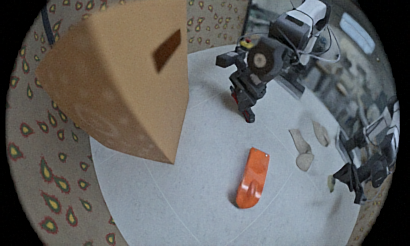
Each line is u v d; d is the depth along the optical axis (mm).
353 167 140
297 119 378
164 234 189
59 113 159
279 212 216
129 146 203
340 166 266
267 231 192
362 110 585
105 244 98
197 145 310
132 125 119
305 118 385
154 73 118
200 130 334
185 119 350
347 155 273
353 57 1595
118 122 119
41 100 86
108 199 211
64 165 127
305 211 204
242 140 323
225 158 295
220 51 606
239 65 277
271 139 328
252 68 189
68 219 62
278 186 255
